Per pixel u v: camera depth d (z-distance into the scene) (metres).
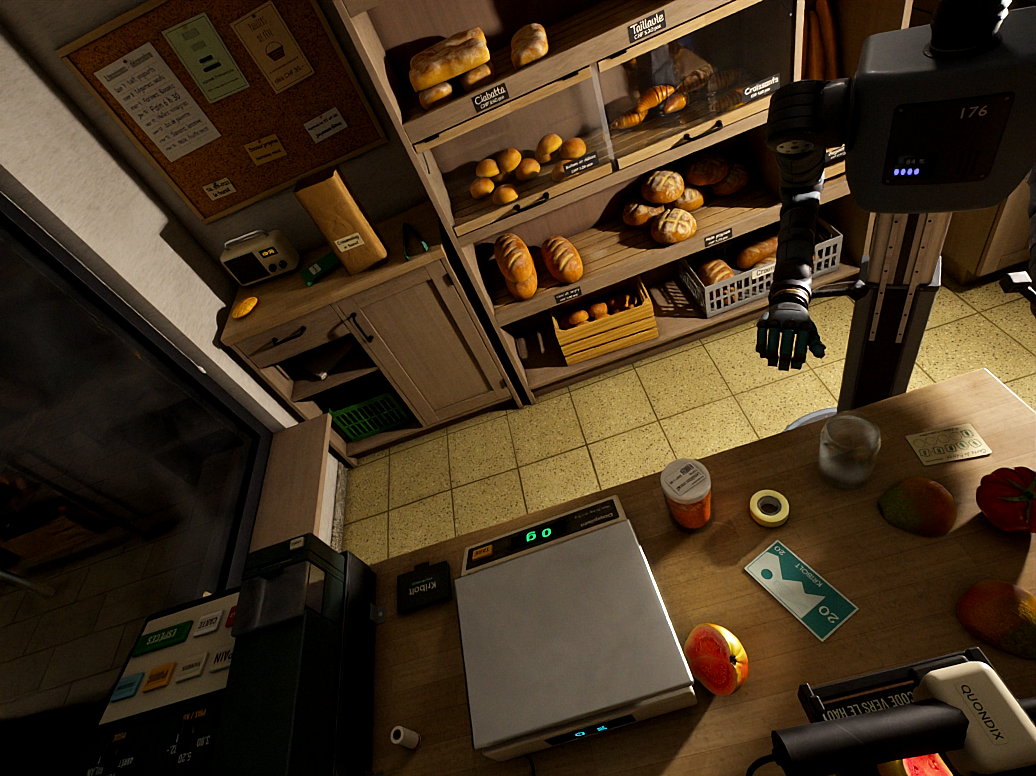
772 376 2.065
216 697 0.792
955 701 0.404
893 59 0.738
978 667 0.412
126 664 0.912
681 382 2.196
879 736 0.398
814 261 2.096
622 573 0.769
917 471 0.811
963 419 0.835
